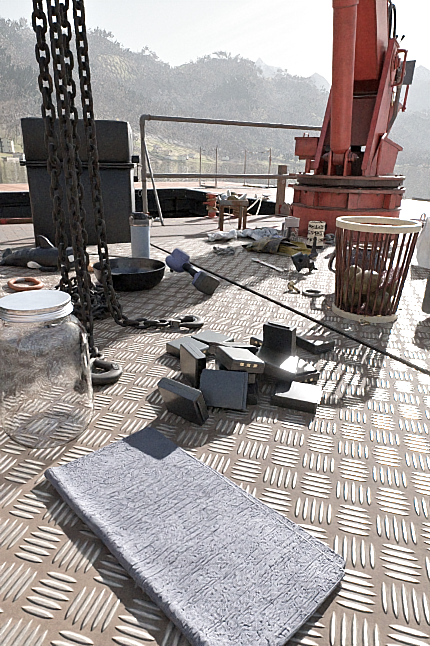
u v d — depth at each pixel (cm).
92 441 75.3
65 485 62.8
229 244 260.6
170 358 107.8
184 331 125.2
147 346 114.4
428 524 59.5
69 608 47.2
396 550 55.3
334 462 71.4
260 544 54.4
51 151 103.3
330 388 95.1
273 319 136.5
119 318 122.9
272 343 99.1
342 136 319.4
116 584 50.0
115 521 57.3
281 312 143.2
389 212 347.1
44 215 260.6
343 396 91.9
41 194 256.3
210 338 113.1
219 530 56.2
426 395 93.1
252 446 75.0
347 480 67.4
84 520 57.4
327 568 51.4
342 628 45.8
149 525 56.7
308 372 96.7
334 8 276.9
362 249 158.6
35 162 248.0
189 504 60.3
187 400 76.9
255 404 87.5
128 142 254.6
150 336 121.0
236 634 44.1
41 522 58.3
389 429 80.8
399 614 47.4
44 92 98.9
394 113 390.9
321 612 47.4
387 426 81.7
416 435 79.1
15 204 825.1
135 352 110.7
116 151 254.3
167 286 169.9
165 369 102.0
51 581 50.2
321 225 248.2
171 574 50.2
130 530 56.0
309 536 56.4
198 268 199.9
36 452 72.1
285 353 98.1
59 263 113.8
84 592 49.0
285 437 77.7
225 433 78.4
